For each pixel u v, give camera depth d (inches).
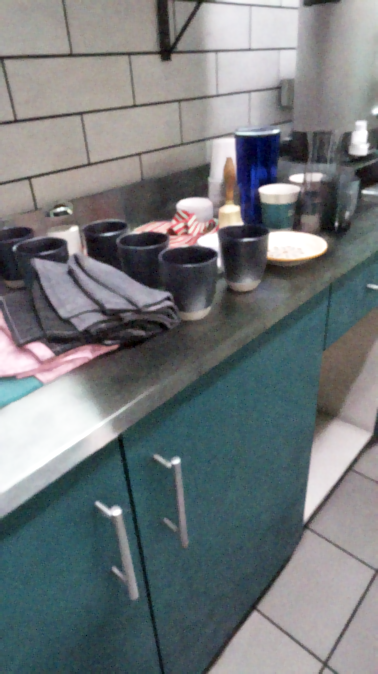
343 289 35.28
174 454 24.47
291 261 31.13
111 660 26.21
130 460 21.74
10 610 18.79
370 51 41.67
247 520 35.15
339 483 59.28
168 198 46.62
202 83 46.15
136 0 37.83
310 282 29.64
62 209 30.25
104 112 38.80
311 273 30.88
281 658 42.20
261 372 29.18
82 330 21.96
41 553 19.13
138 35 38.98
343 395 60.93
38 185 36.40
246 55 49.69
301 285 29.31
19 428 18.85
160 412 22.35
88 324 22.08
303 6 42.53
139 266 27.07
